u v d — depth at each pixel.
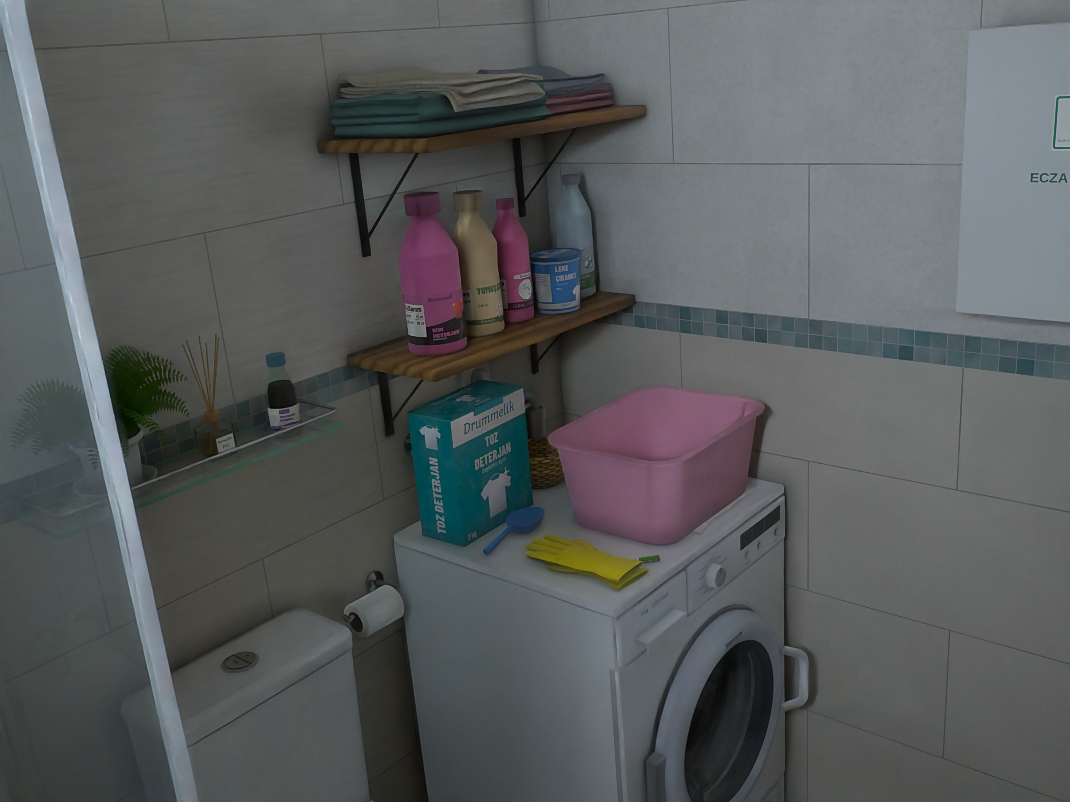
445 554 2.005
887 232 1.906
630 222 2.266
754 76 1.984
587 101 2.103
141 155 1.633
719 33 2.004
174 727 0.806
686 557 1.909
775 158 2.005
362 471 2.081
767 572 2.179
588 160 2.290
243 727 1.716
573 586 1.833
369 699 2.189
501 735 2.058
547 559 1.886
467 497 2.002
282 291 1.872
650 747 1.929
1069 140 1.536
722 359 2.216
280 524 1.945
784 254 2.052
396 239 2.061
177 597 1.798
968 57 1.592
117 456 0.737
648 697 1.880
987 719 2.062
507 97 1.827
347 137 1.865
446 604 2.049
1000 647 2.000
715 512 2.052
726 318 2.180
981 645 2.024
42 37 1.494
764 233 2.067
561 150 2.210
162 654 0.789
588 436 2.124
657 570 1.864
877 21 1.809
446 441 1.956
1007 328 1.818
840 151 1.918
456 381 2.250
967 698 2.077
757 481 2.199
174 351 1.726
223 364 1.801
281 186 1.838
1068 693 1.940
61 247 0.686
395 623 2.216
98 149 1.579
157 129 1.647
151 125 1.638
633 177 2.227
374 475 2.108
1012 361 1.829
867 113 1.866
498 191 2.264
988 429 1.892
